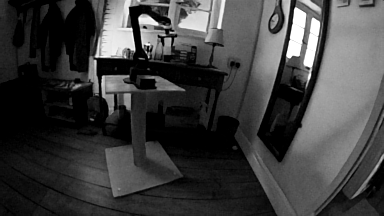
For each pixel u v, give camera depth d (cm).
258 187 101.5
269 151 106.2
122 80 79.2
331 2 45.8
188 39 140.0
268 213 77.5
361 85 37.0
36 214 39.3
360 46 34.9
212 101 169.2
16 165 56.9
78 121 127.7
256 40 143.3
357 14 31.8
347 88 45.1
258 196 92.5
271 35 114.9
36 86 103.8
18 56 113.1
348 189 81.4
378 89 28.1
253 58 150.9
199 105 170.1
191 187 95.8
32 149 79.0
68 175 75.2
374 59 28.6
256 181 108.0
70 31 111.4
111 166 95.8
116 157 106.2
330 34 52.4
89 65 138.9
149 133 153.4
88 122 145.9
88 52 128.7
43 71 131.4
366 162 70.2
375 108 31.5
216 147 150.2
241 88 165.1
